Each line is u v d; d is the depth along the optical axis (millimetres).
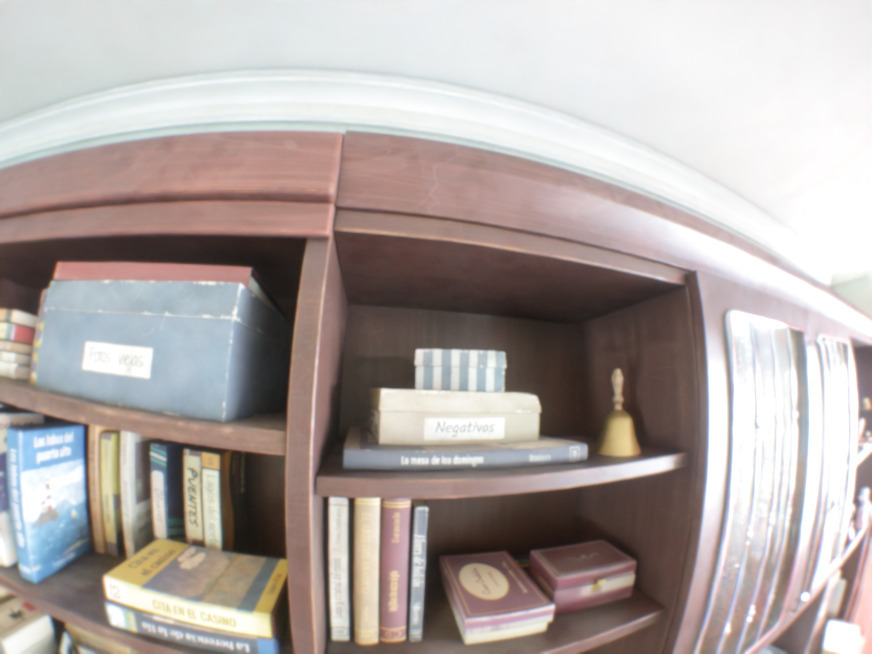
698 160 658
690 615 255
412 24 440
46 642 192
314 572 236
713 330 323
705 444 301
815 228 743
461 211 295
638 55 426
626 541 393
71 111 446
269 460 468
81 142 499
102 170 223
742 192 721
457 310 546
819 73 261
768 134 478
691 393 331
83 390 235
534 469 305
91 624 166
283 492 463
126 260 325
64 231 218
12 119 383
